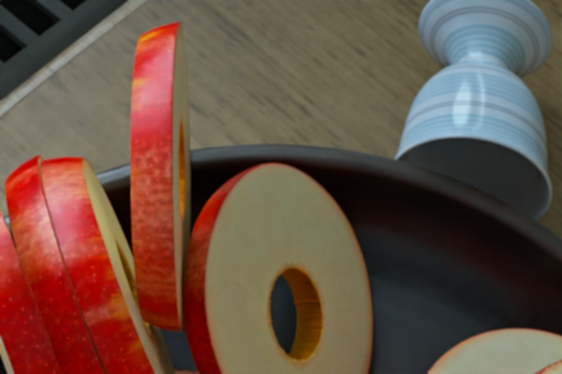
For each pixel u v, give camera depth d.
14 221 0.268
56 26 0.551
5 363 0.300
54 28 0.551
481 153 0.371
